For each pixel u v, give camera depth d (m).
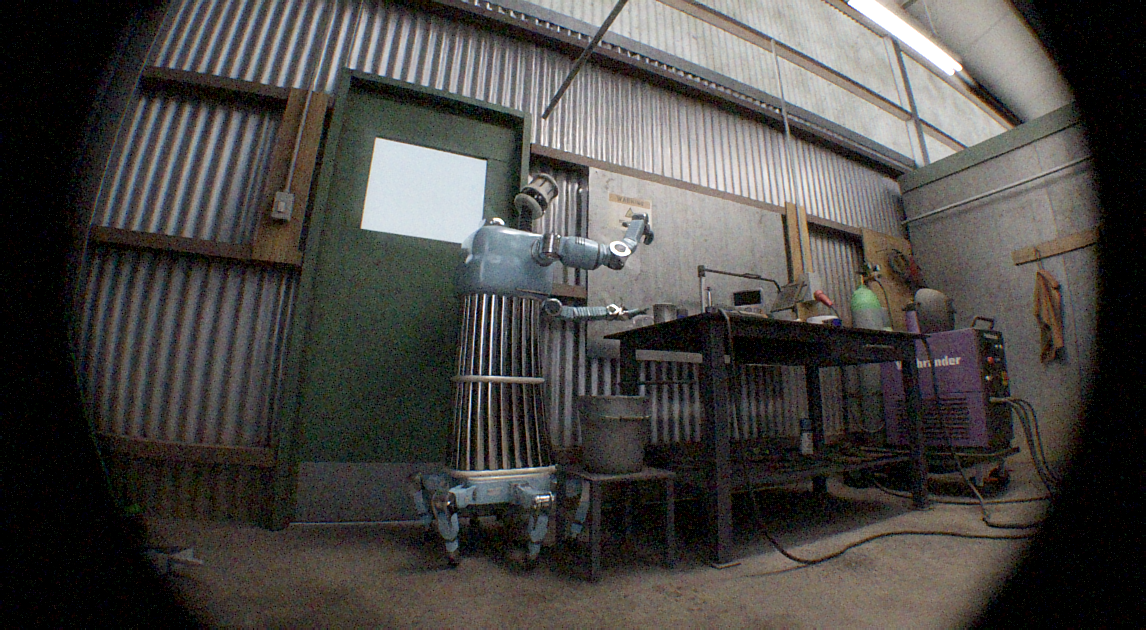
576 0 3.040
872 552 1.490
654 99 3.122
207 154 1.883
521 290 1.786
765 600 1.174
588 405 1.577
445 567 1.413
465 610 1.113
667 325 1.834
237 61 2.019
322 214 1.958
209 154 1.891
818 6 4.517
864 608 1.063
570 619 1.088
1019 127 3.130
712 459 1.563
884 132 4.454
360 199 2.117
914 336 2.142
